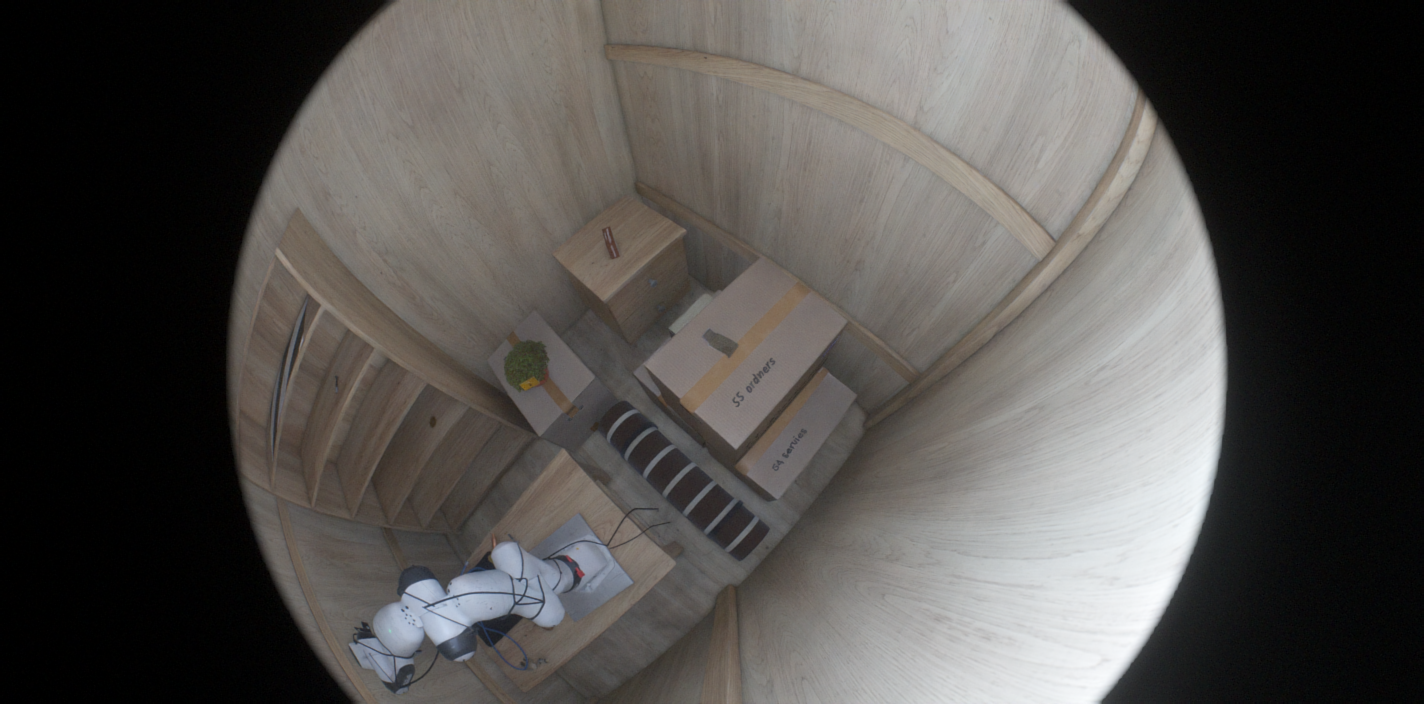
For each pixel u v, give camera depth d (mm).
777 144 840
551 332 1411
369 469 700
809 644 449
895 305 1007
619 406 1479
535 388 1322
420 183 657
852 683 269
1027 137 341
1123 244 205
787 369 954
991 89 324
